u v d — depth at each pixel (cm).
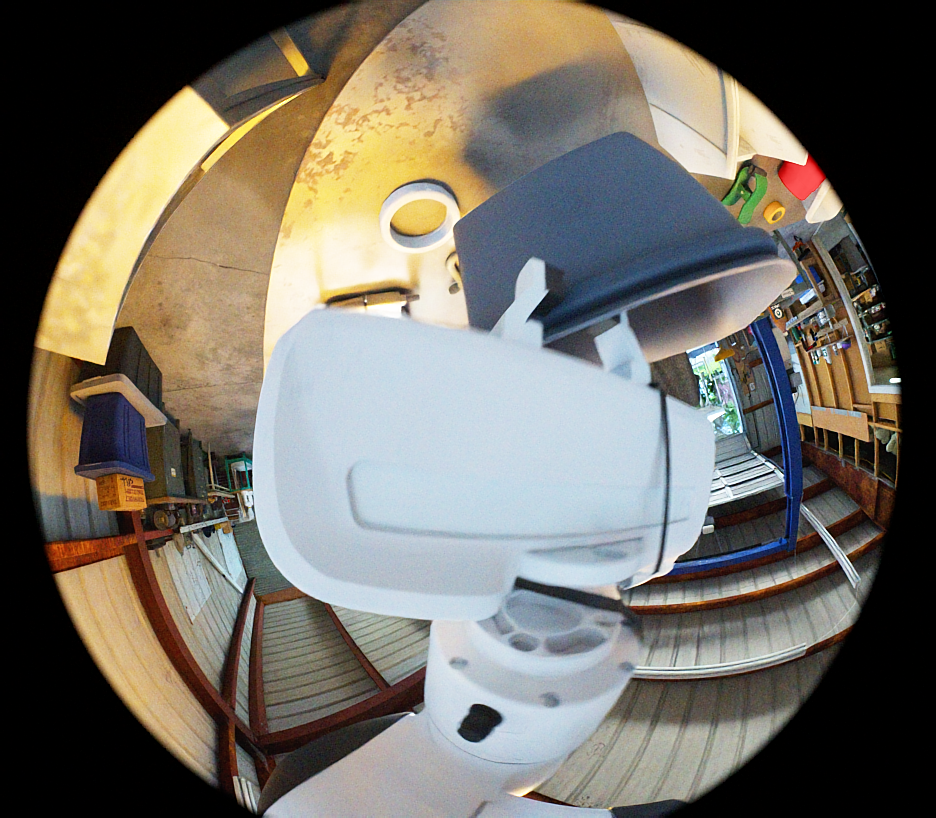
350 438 5.3
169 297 51.4
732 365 386.5
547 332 10.0
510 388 6.3
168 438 117.8
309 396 5.1
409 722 5.6
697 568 195.6
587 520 6.8
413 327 5.9
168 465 112.0
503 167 16.2
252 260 70.4
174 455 127.9
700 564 193.9
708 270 5.1
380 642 307.4
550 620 7.9
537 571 5.6
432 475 5.9
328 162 11.0
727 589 160.6
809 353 115.7
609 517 7.0
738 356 358.2
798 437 96.6
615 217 8.1
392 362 5.7
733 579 165.7
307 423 5.0
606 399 7.0
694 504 8.1
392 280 30.6
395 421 5.6
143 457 62.2
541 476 6.3
